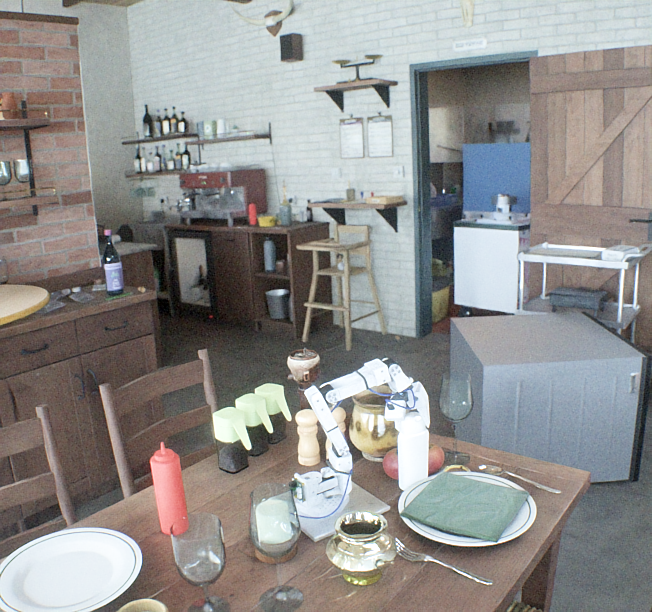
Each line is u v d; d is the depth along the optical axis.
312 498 1.218
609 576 2.024
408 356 4.519
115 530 1.197
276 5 5.080
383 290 5.057
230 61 5.550
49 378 2.426
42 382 2.411
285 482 1.370
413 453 1.278
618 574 2.029
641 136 3.446
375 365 1.217
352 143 4.906
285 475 1.401
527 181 5.855
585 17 3.609
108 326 2.624
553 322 3.046
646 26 3.402
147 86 6.358
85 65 6.047
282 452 1.514
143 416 2.830
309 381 1.621
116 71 6.341
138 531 1.194
